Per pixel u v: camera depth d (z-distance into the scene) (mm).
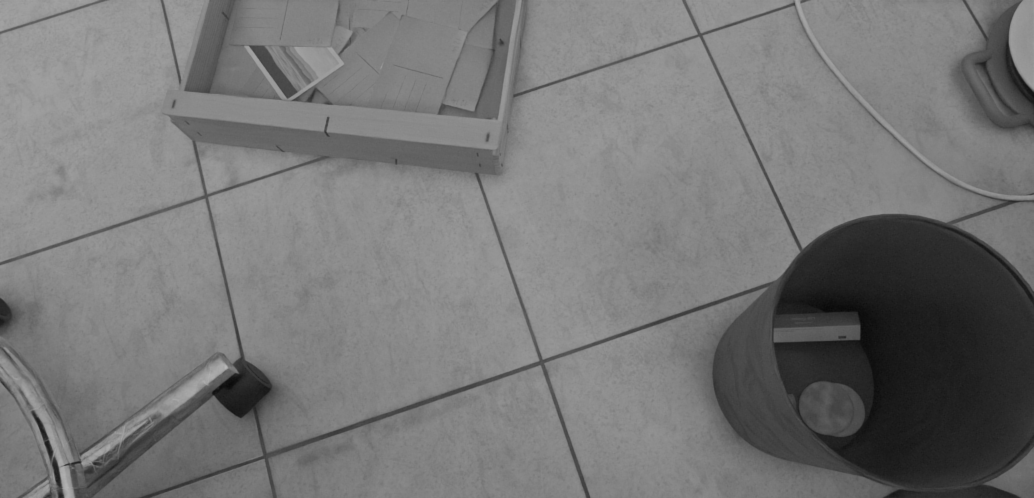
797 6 920
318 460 806
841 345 803
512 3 943
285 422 819
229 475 806
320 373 832
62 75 958
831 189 858
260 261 872
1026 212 838
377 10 938
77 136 932
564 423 803
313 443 811
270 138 870
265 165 906
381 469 799
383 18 933
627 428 797
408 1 940
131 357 849
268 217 887
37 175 920
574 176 880
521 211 871
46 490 692
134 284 873
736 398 702
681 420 796
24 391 527
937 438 629
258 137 872
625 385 809
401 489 792
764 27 920
